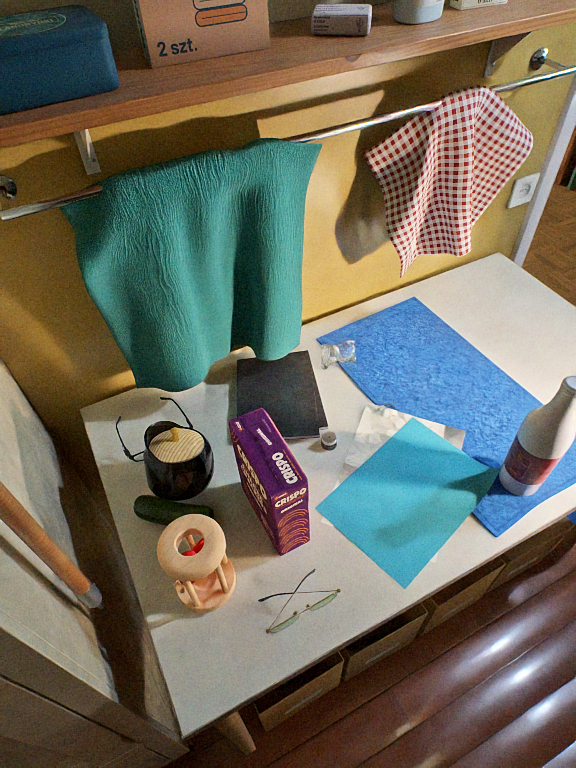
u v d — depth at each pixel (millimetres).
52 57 572
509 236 1476
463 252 1113
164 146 855
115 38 723
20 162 772
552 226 2929
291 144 851
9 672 568
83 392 1128
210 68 672
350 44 722
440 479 982
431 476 988
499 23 768
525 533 912
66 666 636
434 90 1027
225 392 1147
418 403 1106
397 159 1015
